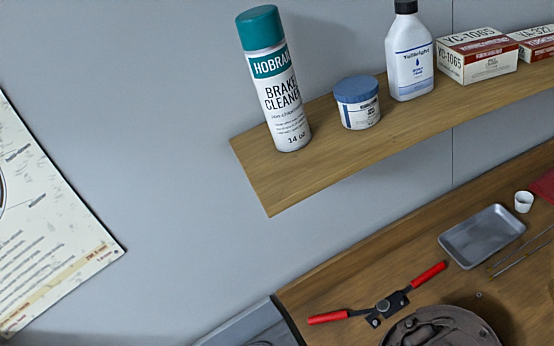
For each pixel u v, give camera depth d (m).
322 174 0.570
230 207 0.738
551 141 1.338
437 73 0.750
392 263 1.152
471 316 0.955
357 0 0.610
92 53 0.374
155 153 0.551
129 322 0.713
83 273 0.563
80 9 0.322
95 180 0.494
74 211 0.489
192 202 0.667
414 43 0.601
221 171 0.671
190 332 0.867
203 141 0.605
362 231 1.069
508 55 0.715
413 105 0.677
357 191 0.956
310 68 0.653
